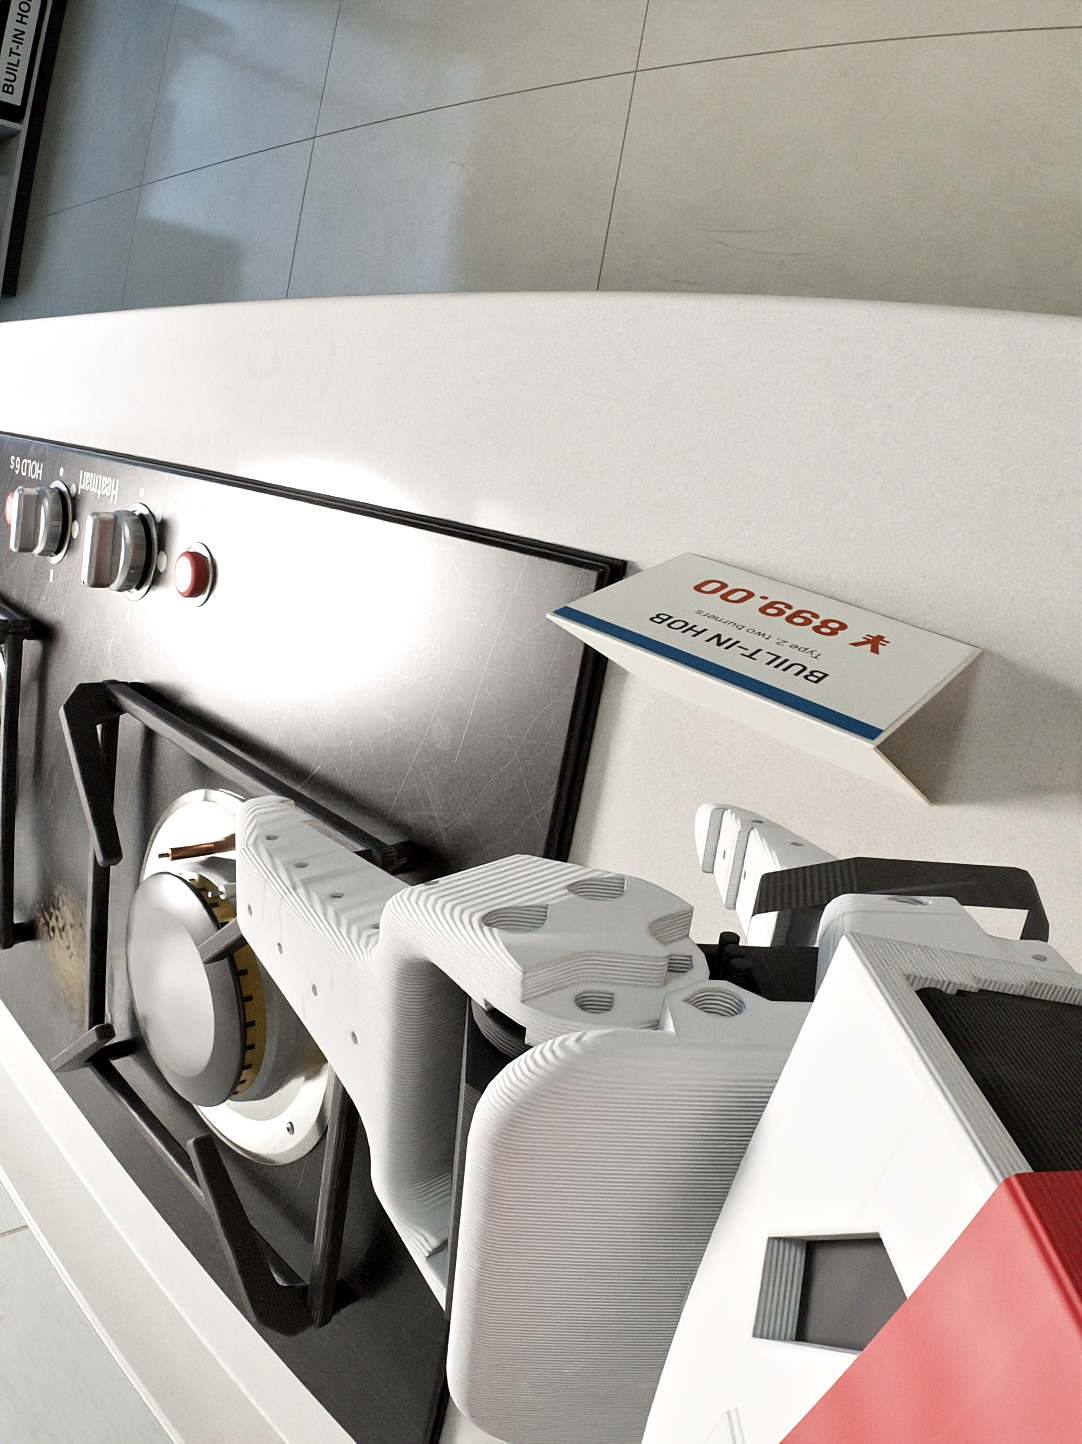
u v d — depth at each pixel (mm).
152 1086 521
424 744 347
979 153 957
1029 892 110
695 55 1195
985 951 80
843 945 55
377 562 361
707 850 158
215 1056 406
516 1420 75
